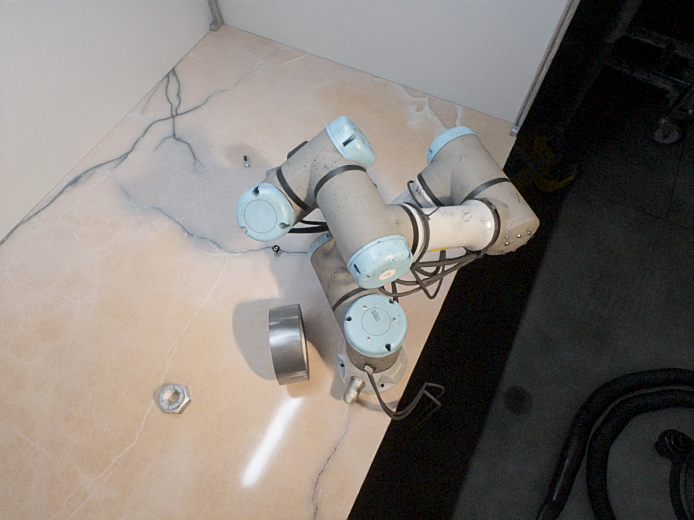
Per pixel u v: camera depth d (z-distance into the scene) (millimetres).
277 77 1122
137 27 996
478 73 977
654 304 1767
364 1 963
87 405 760
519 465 1506
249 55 1161
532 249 1885
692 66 2127
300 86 1107
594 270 1837
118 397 765
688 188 2022
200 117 1062
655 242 1895
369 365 653
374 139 1026
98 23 908
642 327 1724
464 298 1785
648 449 1525
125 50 992
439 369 1656
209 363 791
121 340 812
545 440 1541
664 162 2091
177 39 1115
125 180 978
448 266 875
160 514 684
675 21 2558
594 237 1909
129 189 967
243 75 1127
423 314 830
